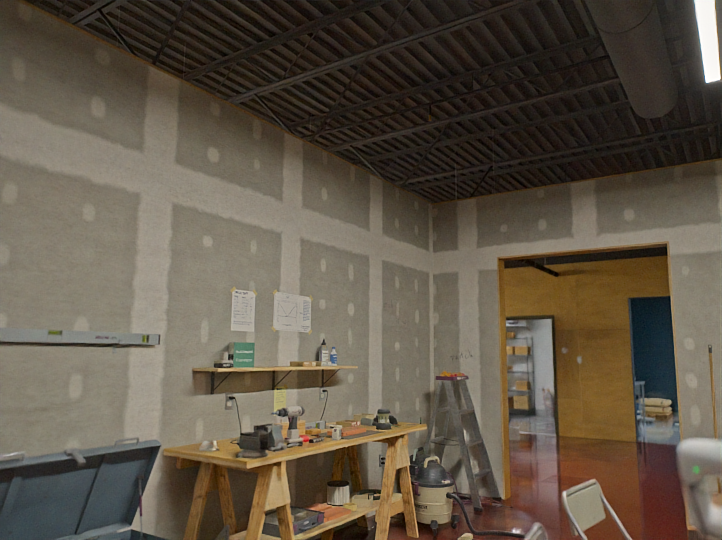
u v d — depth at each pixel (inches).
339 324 189.19
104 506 111.18
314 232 181.51
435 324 246.48
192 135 142.77
